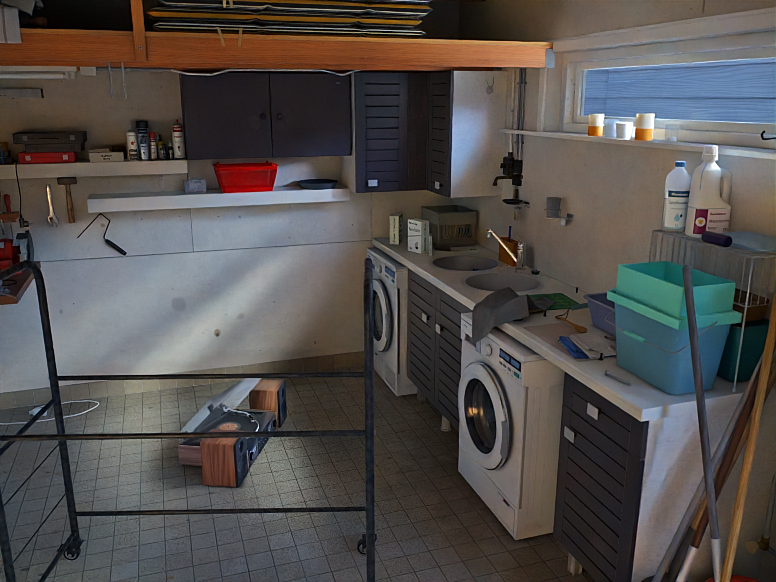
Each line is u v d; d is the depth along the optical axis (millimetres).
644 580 2264
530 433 2790
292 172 4375
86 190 4027
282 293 4556
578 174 3341
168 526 3039
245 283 4461
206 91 3815
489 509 3163
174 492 3301
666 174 2763
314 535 2976
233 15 2966
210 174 4222
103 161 3829
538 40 3580
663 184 2785
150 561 2810
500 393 2860
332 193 4265
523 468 2824
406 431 3902
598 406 2357
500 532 2996
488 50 3333
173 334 4399
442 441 3789
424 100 4164
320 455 3641
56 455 3642
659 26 2703
